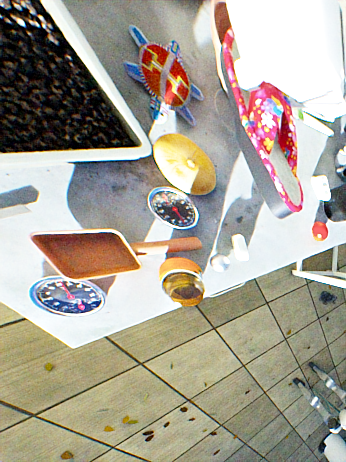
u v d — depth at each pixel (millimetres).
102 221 301
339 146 523
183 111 314
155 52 273
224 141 369
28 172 249
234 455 1629
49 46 222
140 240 336
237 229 432
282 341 1586
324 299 1757
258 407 1637
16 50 209
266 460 1941
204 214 384
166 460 1248
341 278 1825
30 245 266
